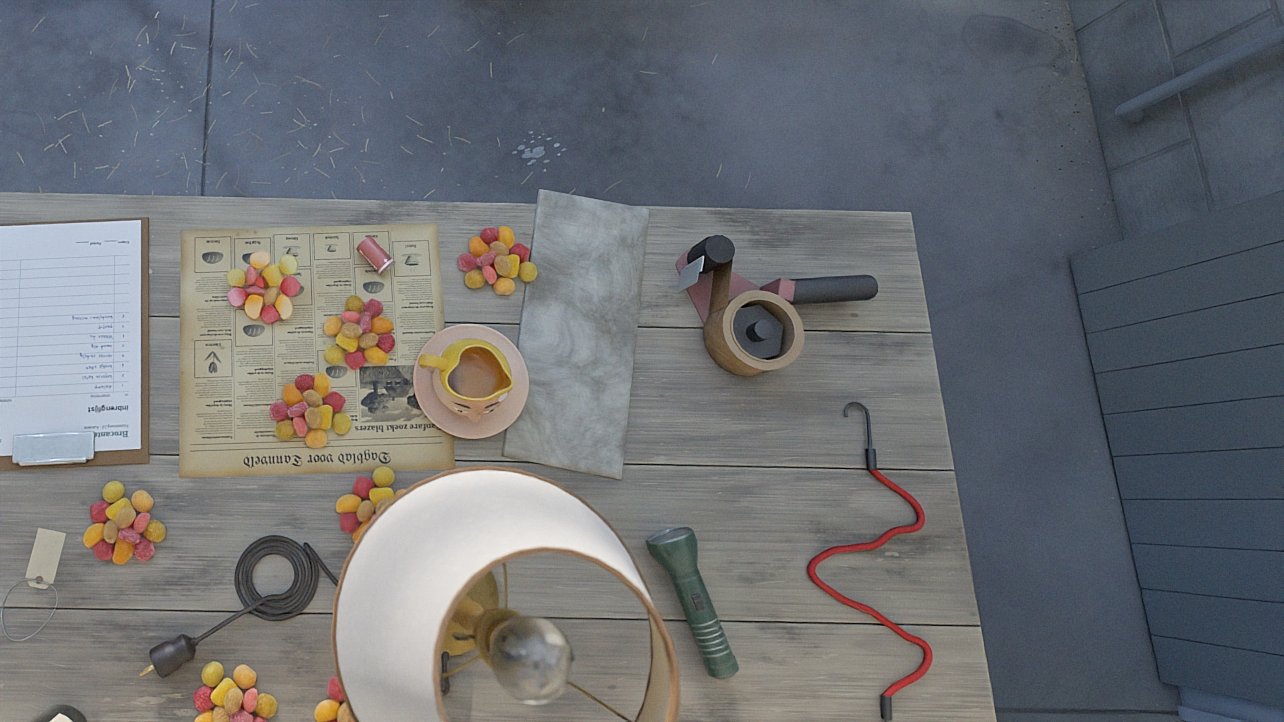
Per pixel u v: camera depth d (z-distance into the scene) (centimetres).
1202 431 164.7
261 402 98.7
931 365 100.8
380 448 97.5
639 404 99.2
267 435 97.7
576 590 93.9
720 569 94.6
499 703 90.9
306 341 100.6
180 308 101.4
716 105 204.1
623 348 100.6
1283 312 151.4
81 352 99.5
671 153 200.8
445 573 55.5
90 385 98.5
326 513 95.6
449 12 209.6
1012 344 190.0
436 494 67.5
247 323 101.1
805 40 208.9
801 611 93.6
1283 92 164.6
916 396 99.8
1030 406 186.5
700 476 97.2
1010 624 175.0
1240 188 171.9
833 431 98.7
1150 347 175.2
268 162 199.0
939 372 188.2
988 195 199.0
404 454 97.4
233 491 96.1
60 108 201.8
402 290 102.3
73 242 102.9
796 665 92.2
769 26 209.7
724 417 98.9
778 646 92.7
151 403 98.5
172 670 88.7
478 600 91.3
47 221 104.0
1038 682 172.2
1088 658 173.5
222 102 202.7
